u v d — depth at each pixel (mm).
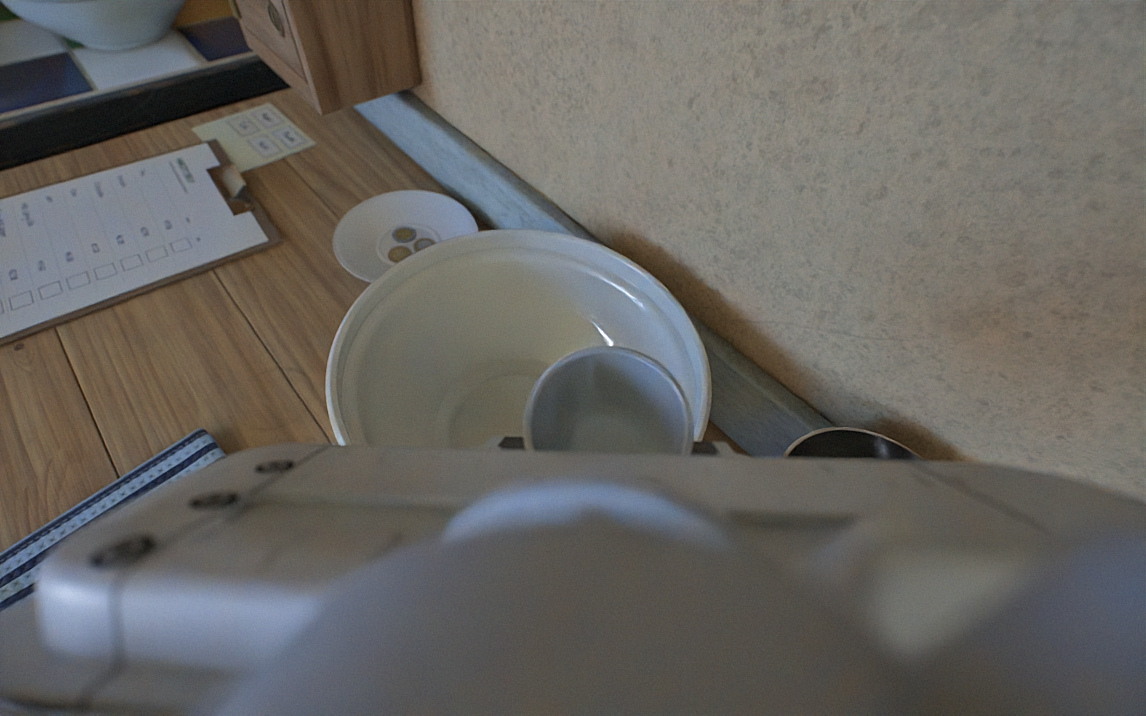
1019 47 205
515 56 432
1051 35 196
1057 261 229
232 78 719
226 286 504
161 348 458
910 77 236
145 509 96
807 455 334
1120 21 182
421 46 533
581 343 442
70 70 677
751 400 396
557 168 464
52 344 453
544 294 439
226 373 447
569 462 123
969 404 291
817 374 360
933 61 227
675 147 355
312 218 570
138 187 573
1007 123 219
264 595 71
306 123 677
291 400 436
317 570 75
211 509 97
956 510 94
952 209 249
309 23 457
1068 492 96
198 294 496
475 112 519
